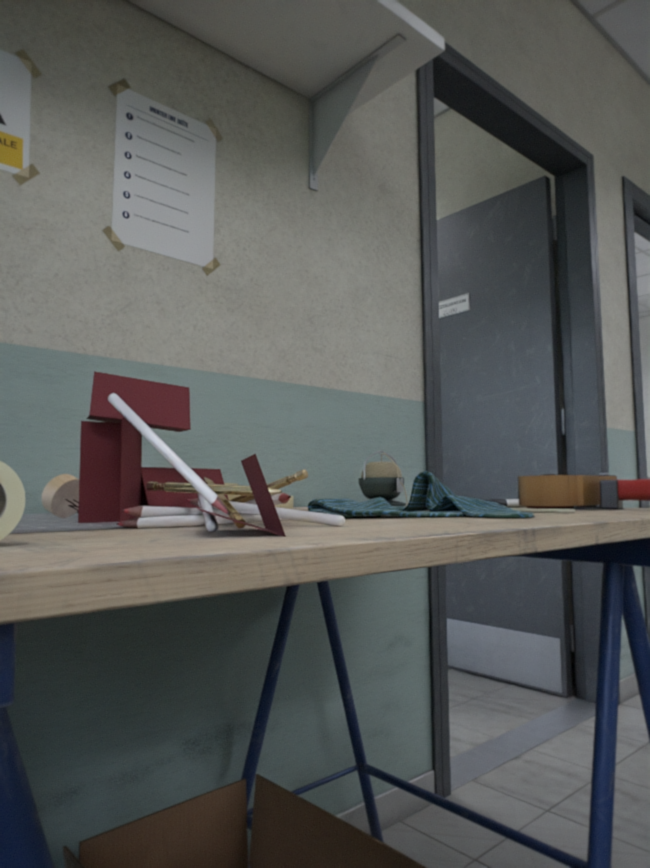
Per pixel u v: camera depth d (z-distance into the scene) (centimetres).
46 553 33.2
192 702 115.2
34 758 96.7
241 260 130.0
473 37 195.9
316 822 85.0
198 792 114.7
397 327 161.5
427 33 126.6
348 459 146.3
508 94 205.4
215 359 124.0
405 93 170.9
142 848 83.1
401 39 126.4
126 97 115.1
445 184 313.6
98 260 109.4
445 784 159.3
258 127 135.6
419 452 163.6
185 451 118.0
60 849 98.2
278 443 132.8
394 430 157.7
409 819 148.9
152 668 110.5
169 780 111.1
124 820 105.3
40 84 104.9
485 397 266.8
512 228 261.2
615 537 63.8
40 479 100.2
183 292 120.3
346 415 146.9
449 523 60.8
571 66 241.2
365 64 133.5
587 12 250.6
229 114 130.6
